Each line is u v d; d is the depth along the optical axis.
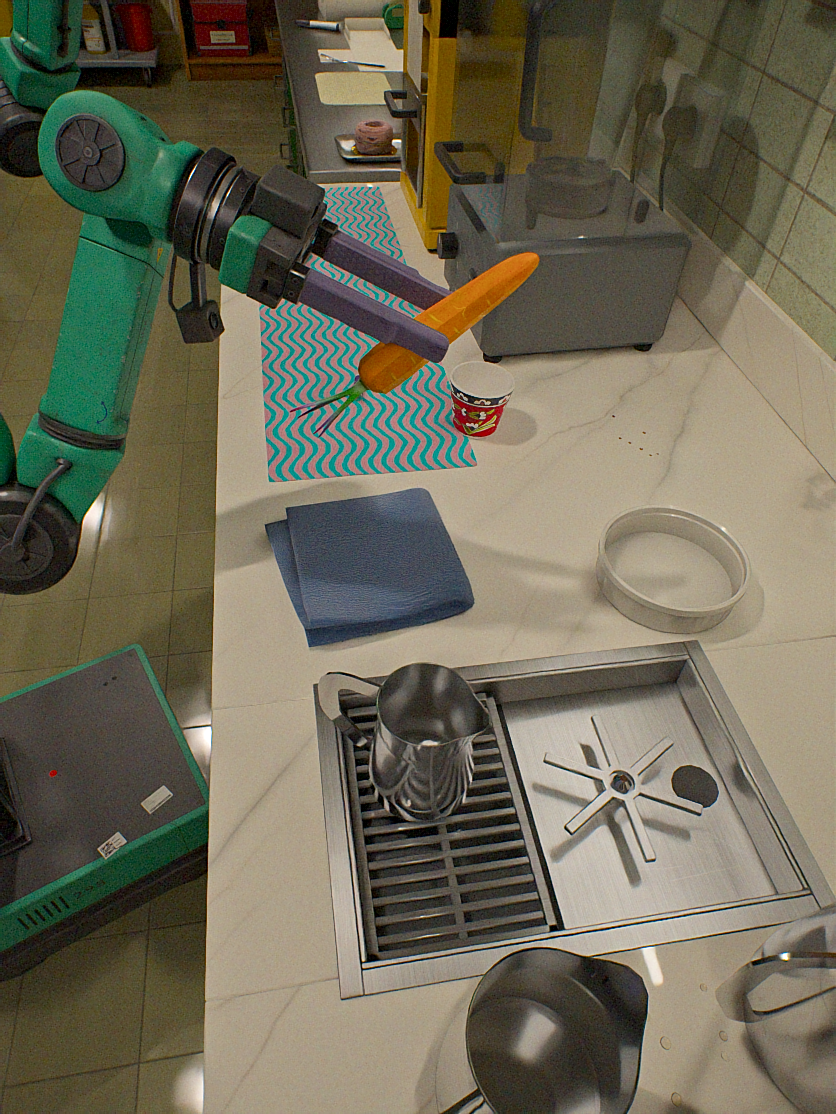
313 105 1.638
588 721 0.619
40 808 1.219
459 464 0.793
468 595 0.639
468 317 0.499
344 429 0.829
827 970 0.375
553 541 0.719
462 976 0.453
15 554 0.568
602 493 0.770
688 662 0.624
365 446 0.809
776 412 0.882
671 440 0.837
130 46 4.762
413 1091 0.414
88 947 1.302
